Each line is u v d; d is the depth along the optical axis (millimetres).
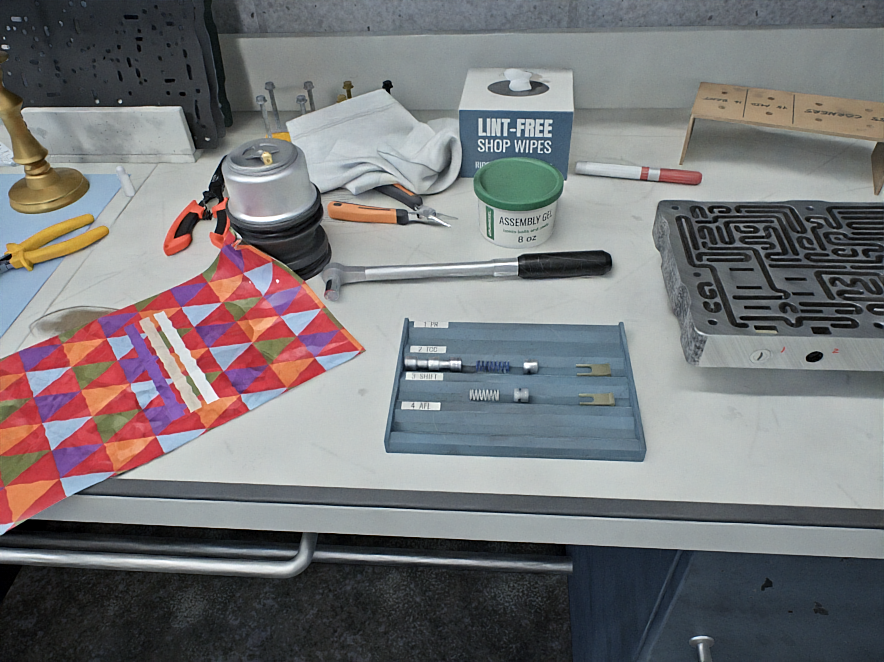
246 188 581
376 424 518
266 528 494
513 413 504
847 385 527
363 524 479
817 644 588
